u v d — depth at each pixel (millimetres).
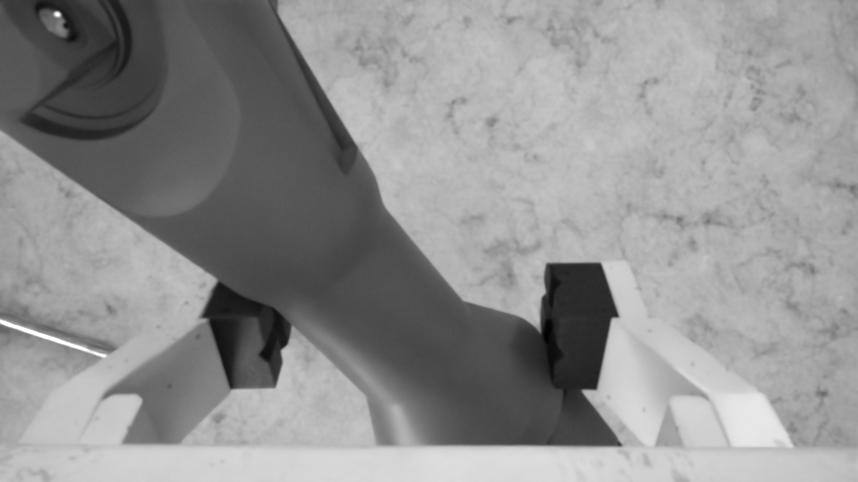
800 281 311
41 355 310
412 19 315
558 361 108
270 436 309
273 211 83
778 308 311
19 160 313
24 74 63
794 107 314
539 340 117
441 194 313
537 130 313
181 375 101
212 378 107
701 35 315
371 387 105
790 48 314
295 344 311
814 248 312
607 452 71
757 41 315
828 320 311
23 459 71
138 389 94
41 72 63
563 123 313
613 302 104
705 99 314
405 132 313
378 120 314
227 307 105
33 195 313
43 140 80
